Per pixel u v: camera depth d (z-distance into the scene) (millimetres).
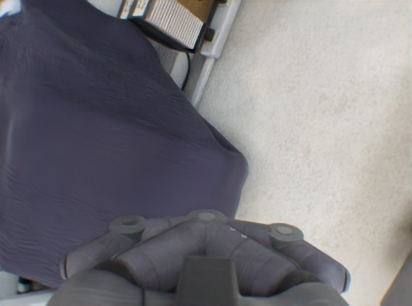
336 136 370
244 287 94
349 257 333
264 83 464
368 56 351
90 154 327
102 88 349
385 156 322
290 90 428
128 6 403
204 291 52
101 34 391
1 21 324
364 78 352
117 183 337
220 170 349
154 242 104
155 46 451
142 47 405
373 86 343
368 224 324
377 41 344
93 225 345
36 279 356
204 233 119
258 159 451
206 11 562
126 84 361
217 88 538
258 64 478
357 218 335
